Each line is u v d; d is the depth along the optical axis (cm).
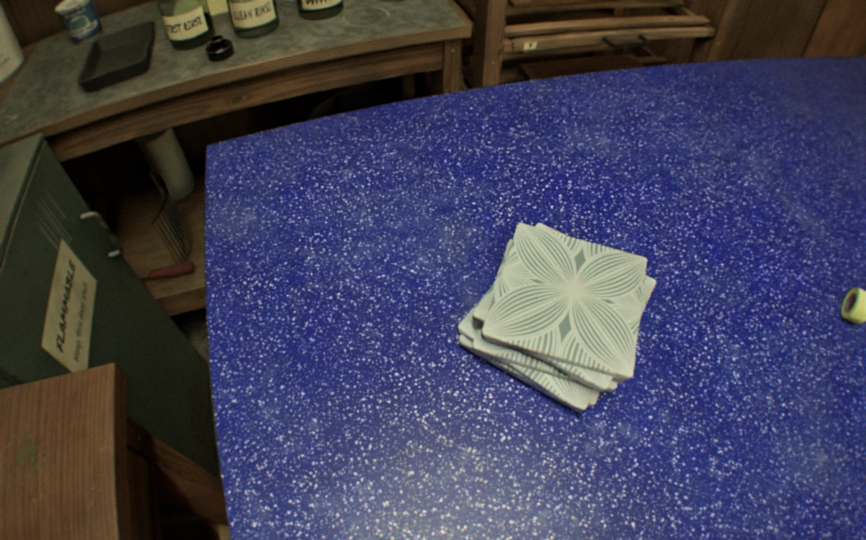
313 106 143.9
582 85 85.6
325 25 85.8
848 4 169.3
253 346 52.9
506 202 66.8
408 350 53.1
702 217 65.9
